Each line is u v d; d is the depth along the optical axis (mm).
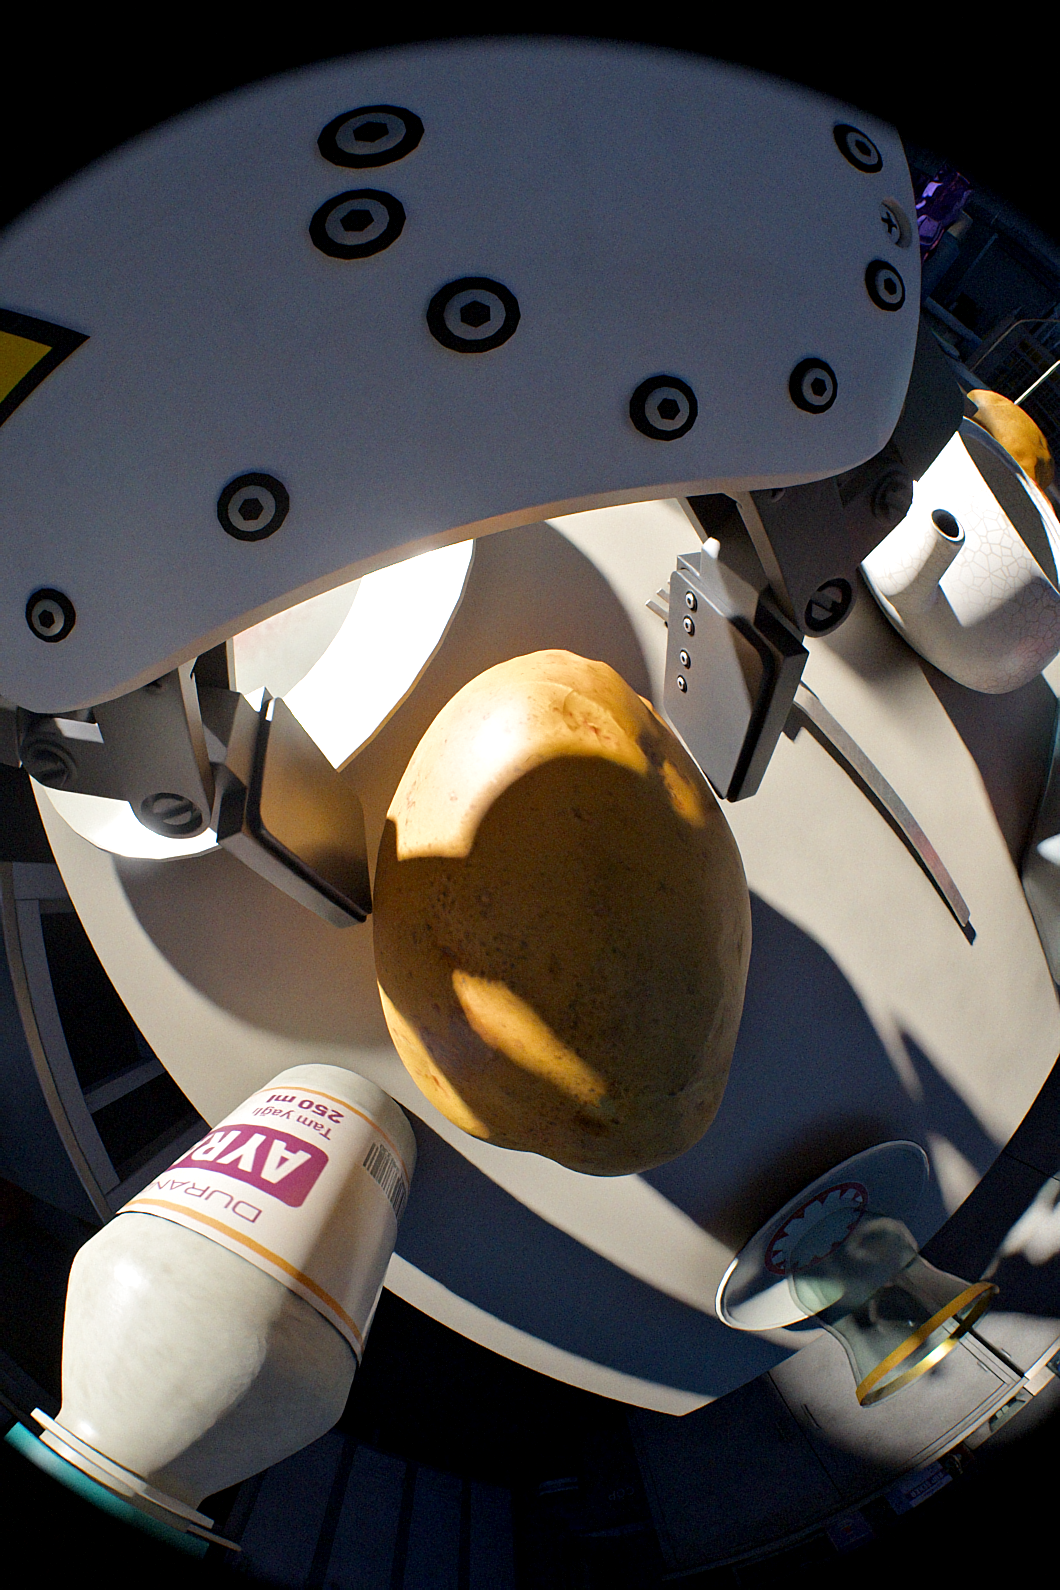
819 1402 362
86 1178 185
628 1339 118
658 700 140
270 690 130
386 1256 72
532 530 143
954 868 141
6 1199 423
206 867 130
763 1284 116
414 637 121
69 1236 524
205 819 54
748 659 60
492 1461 648
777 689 60
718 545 59
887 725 144
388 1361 731
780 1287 116
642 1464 399
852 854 139
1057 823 147
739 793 83
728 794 85
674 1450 420
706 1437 428
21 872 223
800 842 138
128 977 125
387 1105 118
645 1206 126
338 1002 128
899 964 136
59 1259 455
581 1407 724
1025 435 122
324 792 83
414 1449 646
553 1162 126
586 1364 116
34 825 823
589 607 141
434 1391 718
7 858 808
